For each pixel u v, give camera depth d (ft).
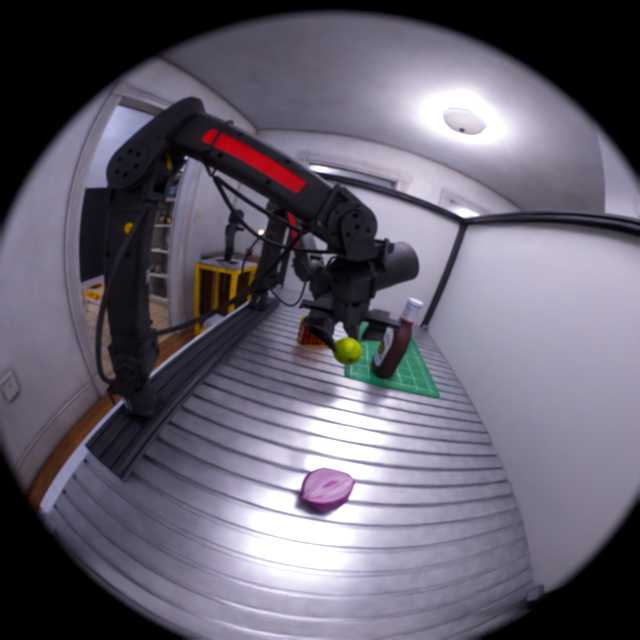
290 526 0.695
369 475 1.054
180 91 1.239
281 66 1.405
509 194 4.677
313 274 1.764
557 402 0.915
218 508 0.668
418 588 0.401
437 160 4.917
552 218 0.988
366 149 5.168
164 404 0.961
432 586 0.412
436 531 0.725
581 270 0.811
